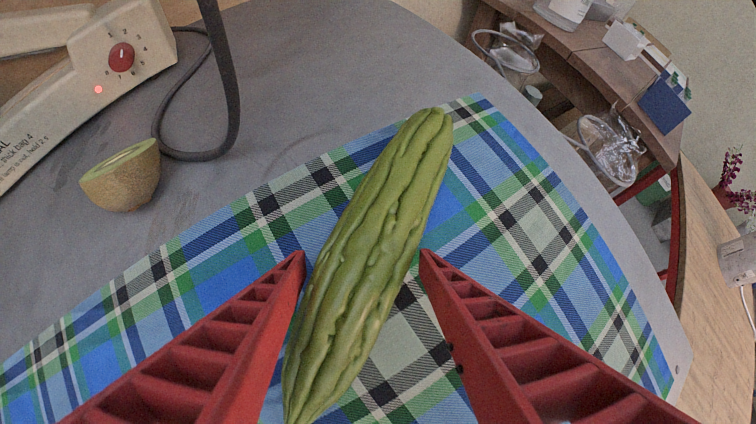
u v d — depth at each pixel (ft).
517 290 0.445
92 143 0.510
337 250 0.334
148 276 0.391
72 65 0.387
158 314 0.367
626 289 0.458
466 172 0.539
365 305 0.304
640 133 1.092
